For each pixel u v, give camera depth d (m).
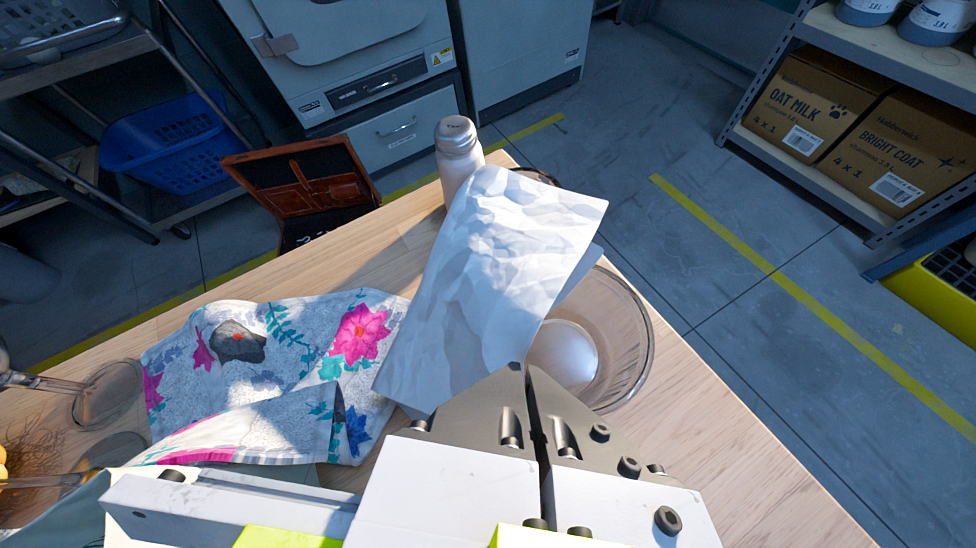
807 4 1.071
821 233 1.299
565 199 0.268
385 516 0.072
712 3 1.783
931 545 0.839
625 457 0.097
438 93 1.462
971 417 0.965
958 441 0.940
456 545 0.070
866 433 0.966
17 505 0.271
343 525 0.078
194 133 1.538
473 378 0.178
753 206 1.386
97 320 1.368
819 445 0.961
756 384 1.053
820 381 1.043
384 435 0.275
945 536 0.845
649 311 0.310
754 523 0.229
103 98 1.446
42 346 1.328
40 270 1.423
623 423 0.266
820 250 1.264
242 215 1.595
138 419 0.298
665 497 0.088
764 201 1.394
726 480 0.242
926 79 0.940
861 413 0.992
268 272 0.366
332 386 0.263
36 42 0.862
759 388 1.047
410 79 1.337
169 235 1.569
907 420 0.974
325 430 0.228
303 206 1.343
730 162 1.514
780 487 0.238
